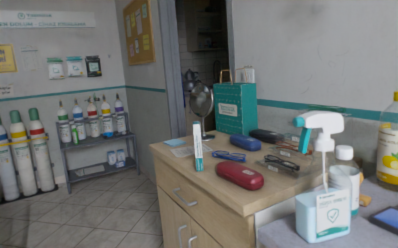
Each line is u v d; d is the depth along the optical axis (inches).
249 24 48.95
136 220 89.49
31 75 114.38
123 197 106.56
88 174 118.83
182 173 36.00
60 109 117.20
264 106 48.93
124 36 121.68
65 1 117.17
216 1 144.30
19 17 109.40
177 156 39.68
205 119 133.35
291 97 43.15
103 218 92.22
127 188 114.47
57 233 85.37
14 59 110.53
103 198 106.98
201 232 35.16
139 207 97.86
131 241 78.63
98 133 125.66
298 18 39.63
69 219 93.19
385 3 29.56
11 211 102.00
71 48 120.66
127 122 130.85
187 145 45.04
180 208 40.43
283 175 30.56
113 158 129.20
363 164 34.56
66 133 118.53
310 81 39.56
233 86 46.38
